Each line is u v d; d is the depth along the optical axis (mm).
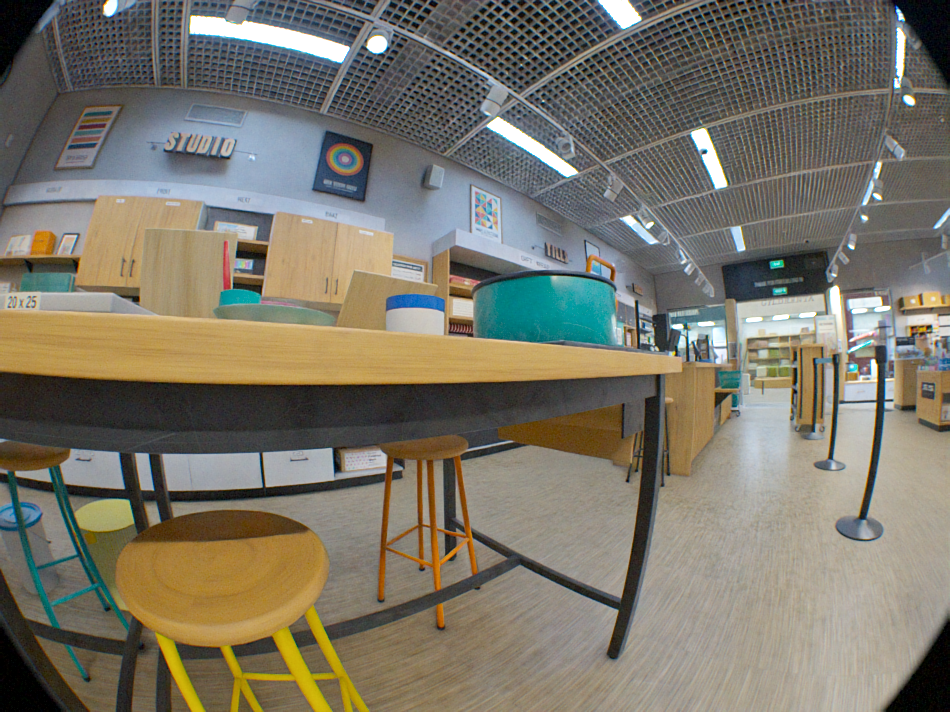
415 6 1807
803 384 2576
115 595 378
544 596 966
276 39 1453
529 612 879
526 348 290
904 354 1928
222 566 240
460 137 3136
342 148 2662
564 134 2145
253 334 151
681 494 1745
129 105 1151
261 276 2049
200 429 157
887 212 1905
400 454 884
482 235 3801
